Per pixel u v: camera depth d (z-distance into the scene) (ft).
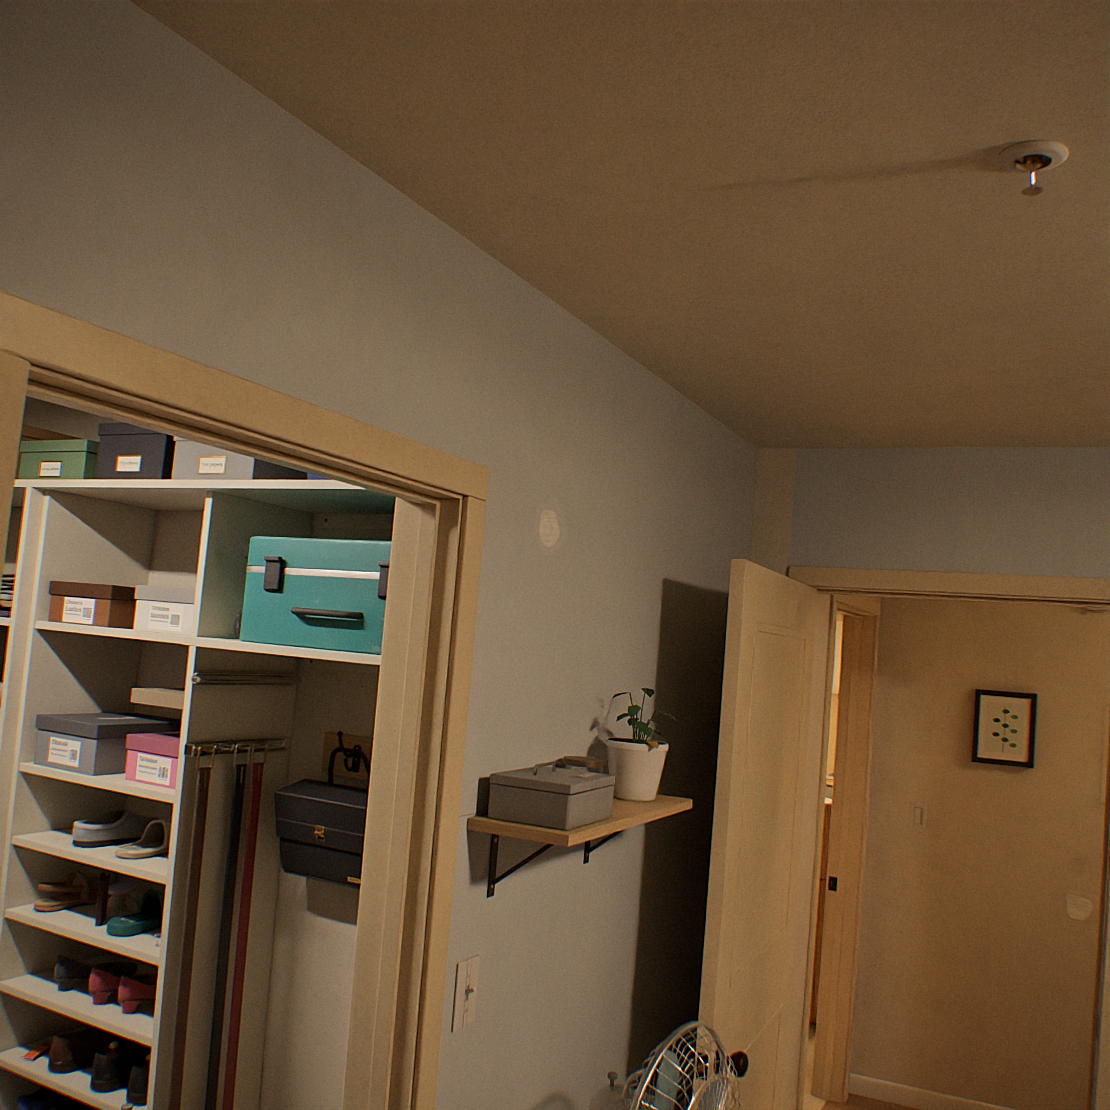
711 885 7.509
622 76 3.874
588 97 4.048
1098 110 3.786
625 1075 8.038
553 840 5.574
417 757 5.583
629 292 6.271
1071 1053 13.305
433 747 5.552
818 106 3.965
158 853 8.262
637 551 7.890
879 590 9.932
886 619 15.009
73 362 3.411
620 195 4.922
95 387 3.543
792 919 9.753
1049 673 13.982
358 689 8.508
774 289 6.009
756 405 8.815
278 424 4.305
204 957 7.896
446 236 5.446
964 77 3.667
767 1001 8.947
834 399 8.393
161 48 3.728
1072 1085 13.251
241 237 4.133
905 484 9.938
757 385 8.166
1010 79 3.648
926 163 4.336
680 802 7.079
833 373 7.644
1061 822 13.701
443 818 5.521
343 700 8.561
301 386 4.486
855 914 14.300
